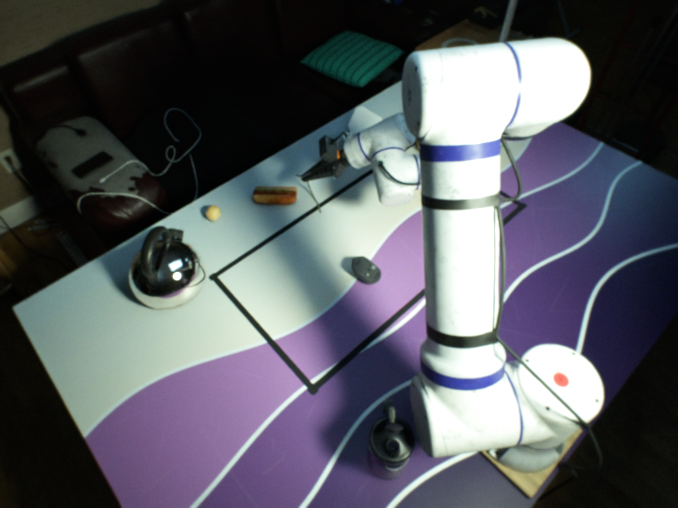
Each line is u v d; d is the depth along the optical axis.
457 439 0.870
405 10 2.610
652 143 2.763
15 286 2.136
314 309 1.345
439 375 0.859
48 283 2.281
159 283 1.271
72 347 1.290
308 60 2.485
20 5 1.999
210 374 1.231
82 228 2.496
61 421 1.866
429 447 0.886
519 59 0.702
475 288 0.797
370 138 1.341
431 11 2.594
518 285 1.378
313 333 1.298
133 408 1.181
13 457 1.786
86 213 1.774
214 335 1.302
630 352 1.240
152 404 1.186
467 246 0.774
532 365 0.909
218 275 1.427
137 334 1.310
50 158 1.927
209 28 2.214
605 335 1.272
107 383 1.223
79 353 1.278
